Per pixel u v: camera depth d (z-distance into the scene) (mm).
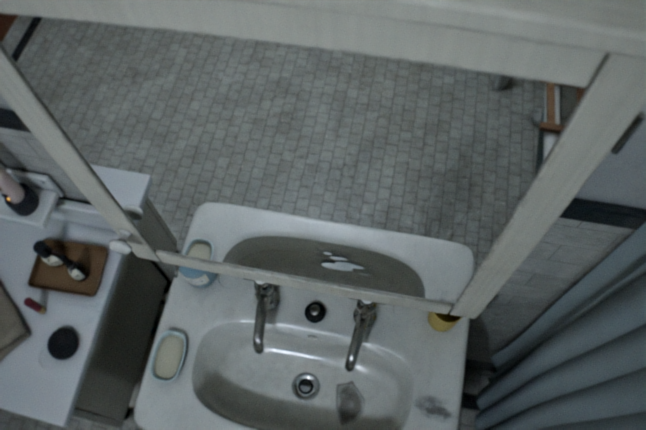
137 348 1497
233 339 1296
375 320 1207
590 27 317
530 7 322
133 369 1487
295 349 1313
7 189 1075
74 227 1316
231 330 1258
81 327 1201
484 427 1512
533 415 1076
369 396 1265
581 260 1013
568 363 967
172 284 1256
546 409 1015
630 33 314
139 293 1464
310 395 1271
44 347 1180
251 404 1261
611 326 819
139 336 1501
